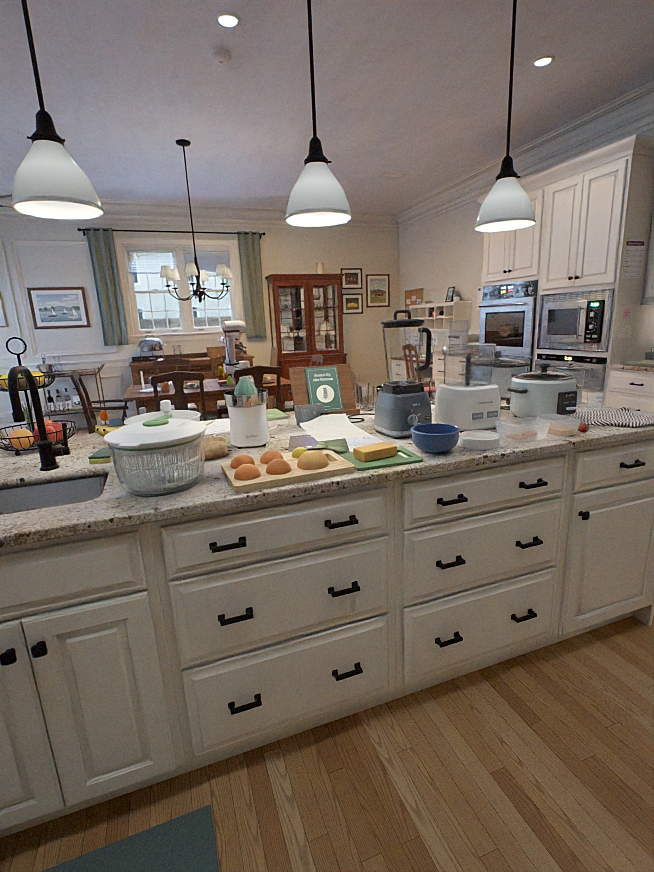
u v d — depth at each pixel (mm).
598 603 1797
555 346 4134
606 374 3711
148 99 3375
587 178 3633
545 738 1480
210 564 1201
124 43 2704
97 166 4700
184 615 1203
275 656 1328
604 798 1291
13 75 2987
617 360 3696
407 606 1486
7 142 4021
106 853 1200
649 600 1909
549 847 1178
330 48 2841
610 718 1542
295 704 1388
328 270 7367
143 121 3728
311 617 1340
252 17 2524
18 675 1086
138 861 1178
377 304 7773
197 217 6490
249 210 6661
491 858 1160
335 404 2131
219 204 6353
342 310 7195
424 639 1515
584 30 2770
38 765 1150
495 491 1483
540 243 4167
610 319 3609
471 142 4485
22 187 1226
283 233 7001
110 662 1159
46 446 1446
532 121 4054
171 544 1152
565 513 1650
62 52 2765
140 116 3638
